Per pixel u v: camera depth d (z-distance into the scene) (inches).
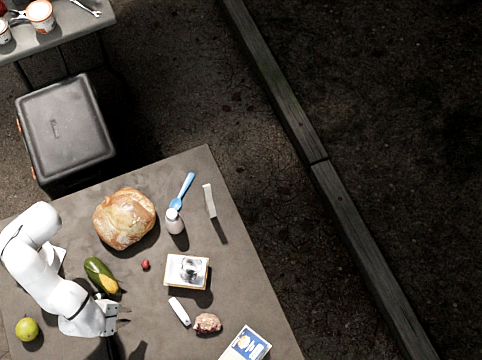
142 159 118.00
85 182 96.16
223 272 67.65
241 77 122.36
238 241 68.90
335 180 105.38
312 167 107.14
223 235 69.49
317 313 100.46
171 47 128.32
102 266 68.09
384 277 97.09
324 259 104.07
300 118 111.34
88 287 69.42
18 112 98.39
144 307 67.40
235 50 125.39
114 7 135.51
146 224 68.83
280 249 106.05
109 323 59.50
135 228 68.51
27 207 117.55
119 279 69.24
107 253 70.81
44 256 67.90
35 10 94.49
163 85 124.55
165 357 64.73
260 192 111.17
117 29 132.71
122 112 123.35
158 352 65.07
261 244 106.97
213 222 70.35
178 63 126.28
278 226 107.76
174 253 69.51
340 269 102.73
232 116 118.87
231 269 67.65
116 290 67.36
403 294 95.54
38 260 51.79
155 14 132.79
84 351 66.38
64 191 96.36
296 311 101.13
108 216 68.99
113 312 59.77
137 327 66.57
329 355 97.39
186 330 65.59
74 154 93.52
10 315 69.48
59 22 97.36
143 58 128.26
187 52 126.94
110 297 68.50
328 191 104.73
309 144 108.84
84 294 53.62
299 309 101.19
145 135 120.19
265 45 119.40
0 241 54.14
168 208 72.00
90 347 66.46
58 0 99.40
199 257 67.37
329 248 104.74
